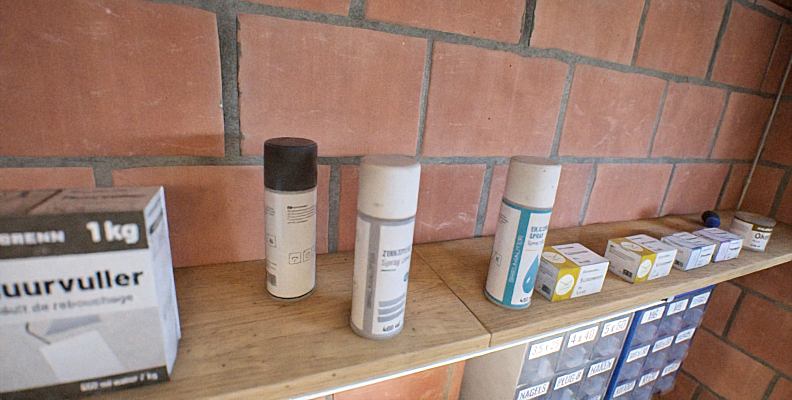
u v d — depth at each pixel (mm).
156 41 396
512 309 454
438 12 511
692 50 756
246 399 304
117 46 383
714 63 801
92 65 380
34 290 240
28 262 234
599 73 669
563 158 704
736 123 916
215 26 414
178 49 406
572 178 728
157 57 401
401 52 510
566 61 633
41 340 251
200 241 483
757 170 1013
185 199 460
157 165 437
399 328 393
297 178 387
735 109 894
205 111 438
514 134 633
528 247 429
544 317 443
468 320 426
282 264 414
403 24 499
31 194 260
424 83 540
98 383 277
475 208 653
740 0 773
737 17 785
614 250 571
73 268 246
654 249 556
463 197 634
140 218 255
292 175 384
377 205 336
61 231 237
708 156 913
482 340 401
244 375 318
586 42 635
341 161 528
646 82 728
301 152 382
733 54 821
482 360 711
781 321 963
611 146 745
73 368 266
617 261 566
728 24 779
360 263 364
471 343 395
